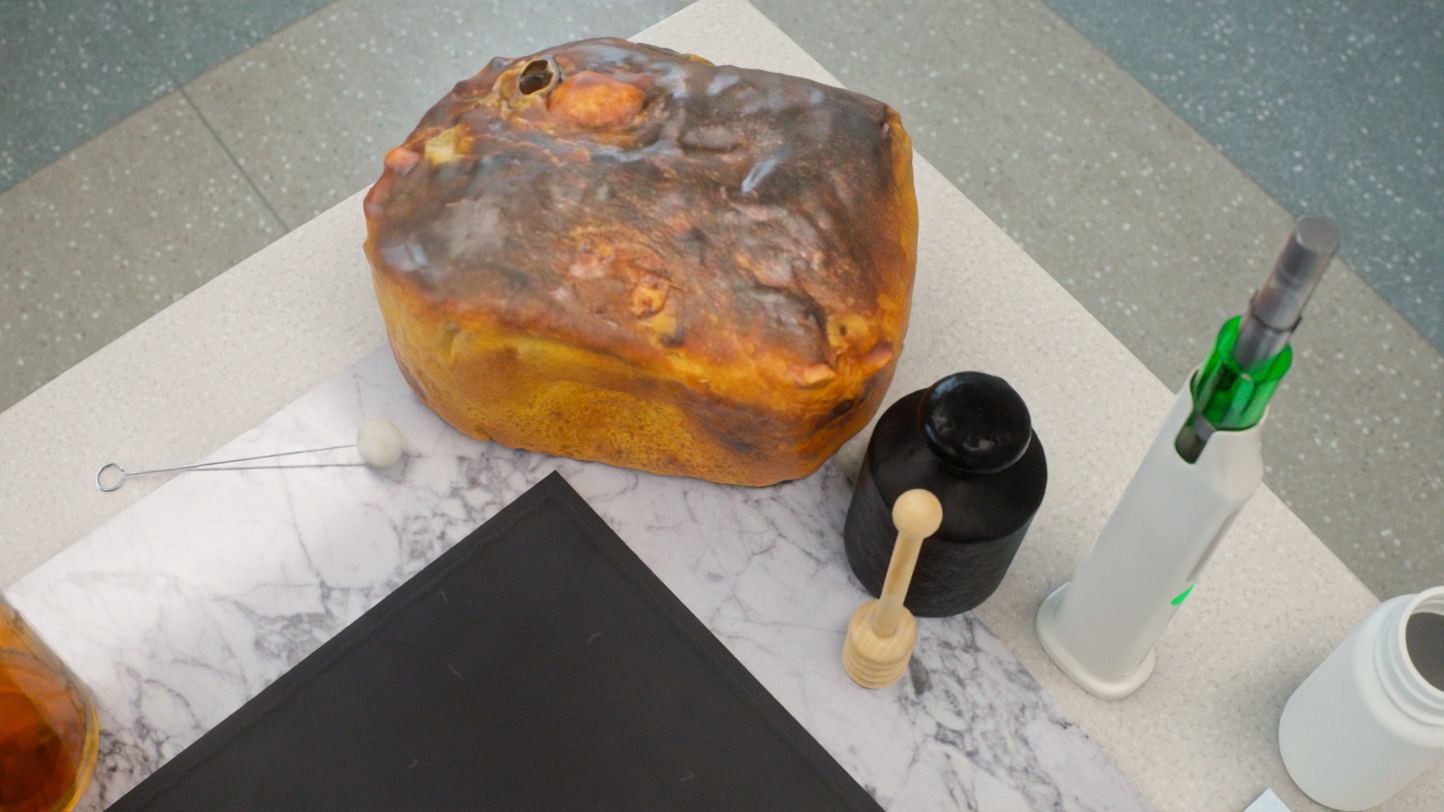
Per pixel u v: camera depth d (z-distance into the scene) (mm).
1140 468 392
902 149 483
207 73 1665
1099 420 526
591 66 479
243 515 501
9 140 1619
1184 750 466
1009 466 433
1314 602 492
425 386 495
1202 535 383
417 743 462
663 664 476
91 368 532
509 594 487
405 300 459
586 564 493
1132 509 401
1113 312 1514
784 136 462
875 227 463
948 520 442
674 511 504
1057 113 1645
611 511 504
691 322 442
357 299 548
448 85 1654
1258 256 1553
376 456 501
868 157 463
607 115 462
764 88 475
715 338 444
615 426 487
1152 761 464
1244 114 1653
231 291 549
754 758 461
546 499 504
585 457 507
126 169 1595
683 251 444
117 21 1710
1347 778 432
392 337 485
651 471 506
